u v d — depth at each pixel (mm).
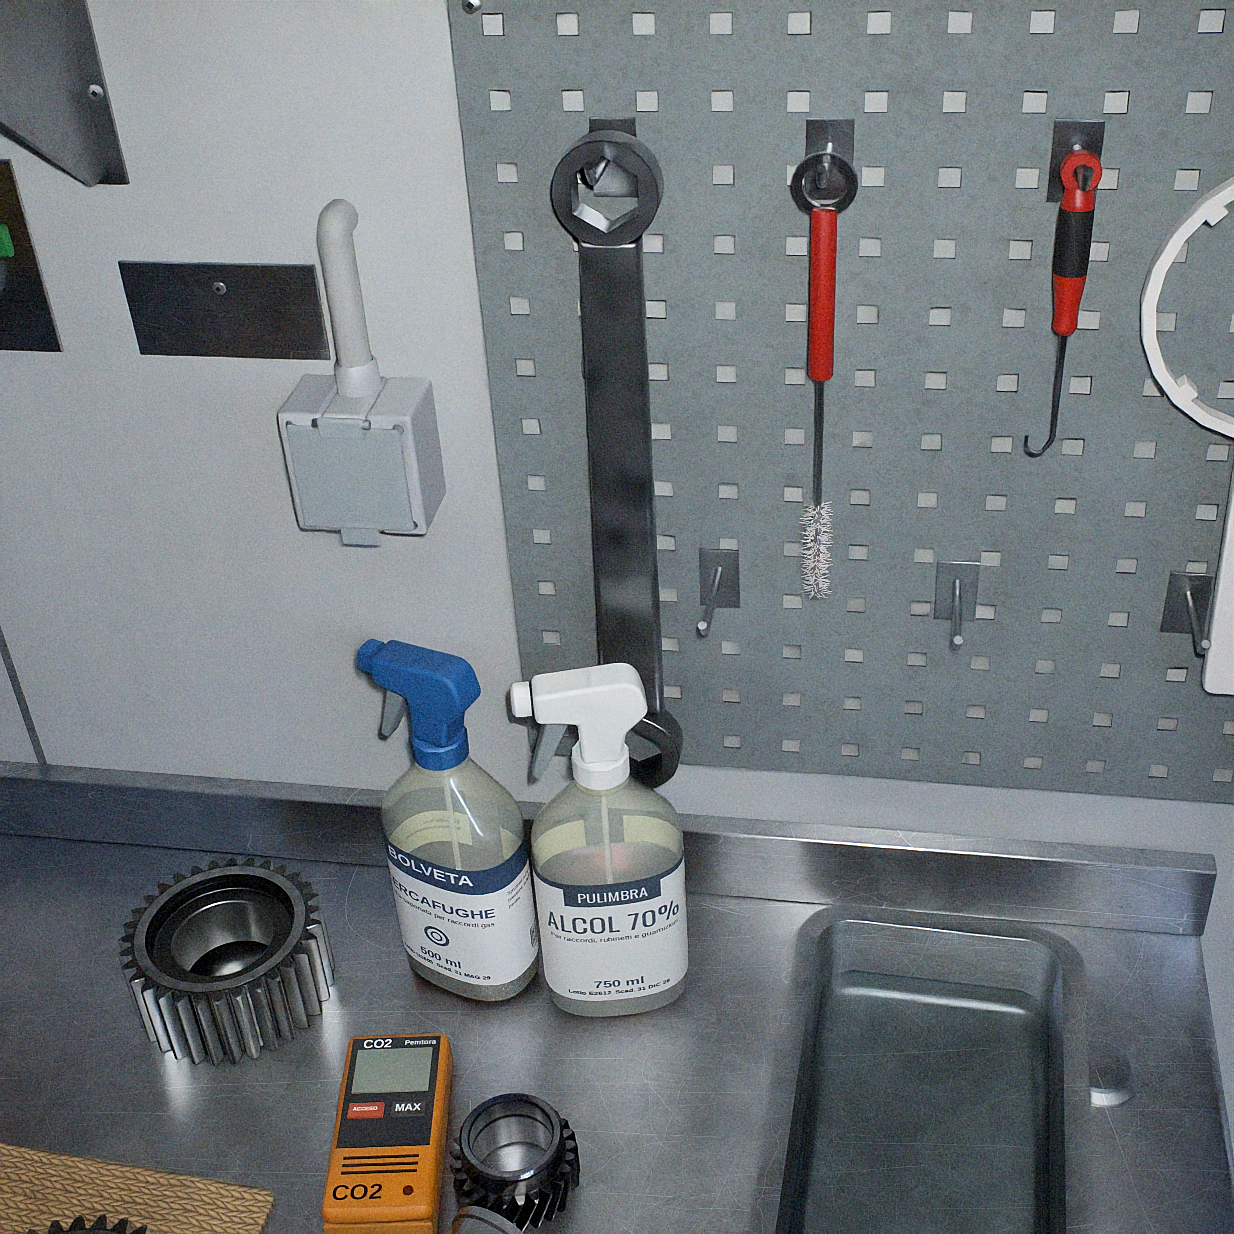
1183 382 823
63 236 951
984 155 812
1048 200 818
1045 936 1015
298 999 1054
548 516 984
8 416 1034
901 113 807
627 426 896
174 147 906
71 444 1038
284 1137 1003
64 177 928
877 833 1104
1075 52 776
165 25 865
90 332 986
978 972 1035
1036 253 837
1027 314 857
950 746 1035
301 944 1057
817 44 794
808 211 807
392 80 862
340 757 1160
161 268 947
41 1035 1079
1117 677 983
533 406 941
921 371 886
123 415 1018
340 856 1191
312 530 1046
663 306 912
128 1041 1071
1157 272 792
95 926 1157
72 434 1033
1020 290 850
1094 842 1087
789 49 798
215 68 875
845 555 964
